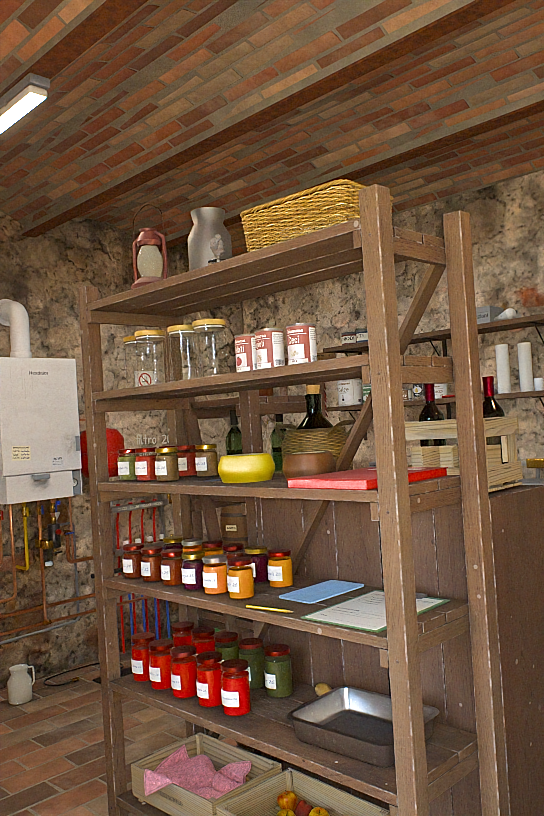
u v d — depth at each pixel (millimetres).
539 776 1896
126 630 4410
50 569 4096
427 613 1723
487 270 3845
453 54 2636
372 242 1543
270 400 2556
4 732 3279
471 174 3779
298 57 2450
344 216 1799
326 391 4683
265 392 2676
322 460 1893
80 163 3367
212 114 2827
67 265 4280
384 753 1659
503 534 1832
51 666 4068
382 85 2855
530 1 2323
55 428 3781
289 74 2533
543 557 1982
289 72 2525
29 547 4015
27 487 3624
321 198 1736
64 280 4252
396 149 3221
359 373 1828
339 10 2236
